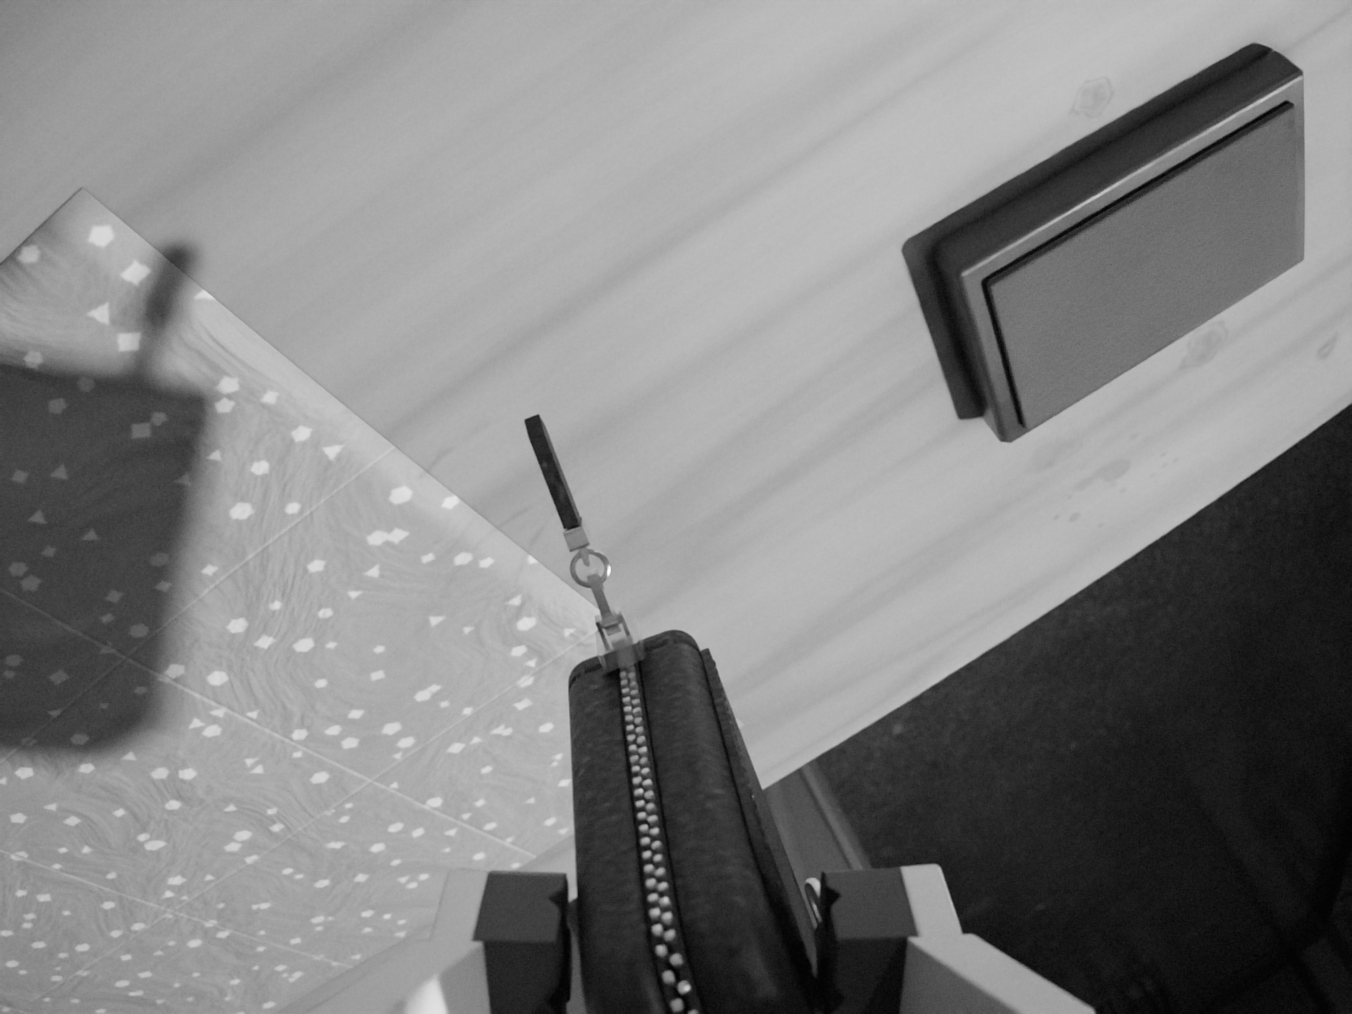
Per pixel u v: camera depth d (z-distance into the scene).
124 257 0.201
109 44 0.174
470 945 0.138
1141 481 0.379
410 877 0.380
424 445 0.258
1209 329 0.336
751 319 0.268
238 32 0.181
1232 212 0.279
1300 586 2.951
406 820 0.356
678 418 0.281
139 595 0.256
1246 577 2.763
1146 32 0.249
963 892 3.542
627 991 0.129
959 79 0.241
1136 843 3.936
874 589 0.362
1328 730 4.021
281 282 0.217
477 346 0.245
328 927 0.385
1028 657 2.580
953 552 0.365
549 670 0.330
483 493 0.275
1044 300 0.276
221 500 0.247
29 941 0.332
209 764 0.304
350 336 0.232
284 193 0.205
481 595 0.298
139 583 0.254
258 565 0.264
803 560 0.338
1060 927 4.320
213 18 0.178
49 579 0.243
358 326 0.231
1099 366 0.302
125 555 0.247
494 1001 0.141
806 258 0.261
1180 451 0.376
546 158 0.220
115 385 0.218
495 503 0.278
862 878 0.150
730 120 0.229
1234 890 5.240
